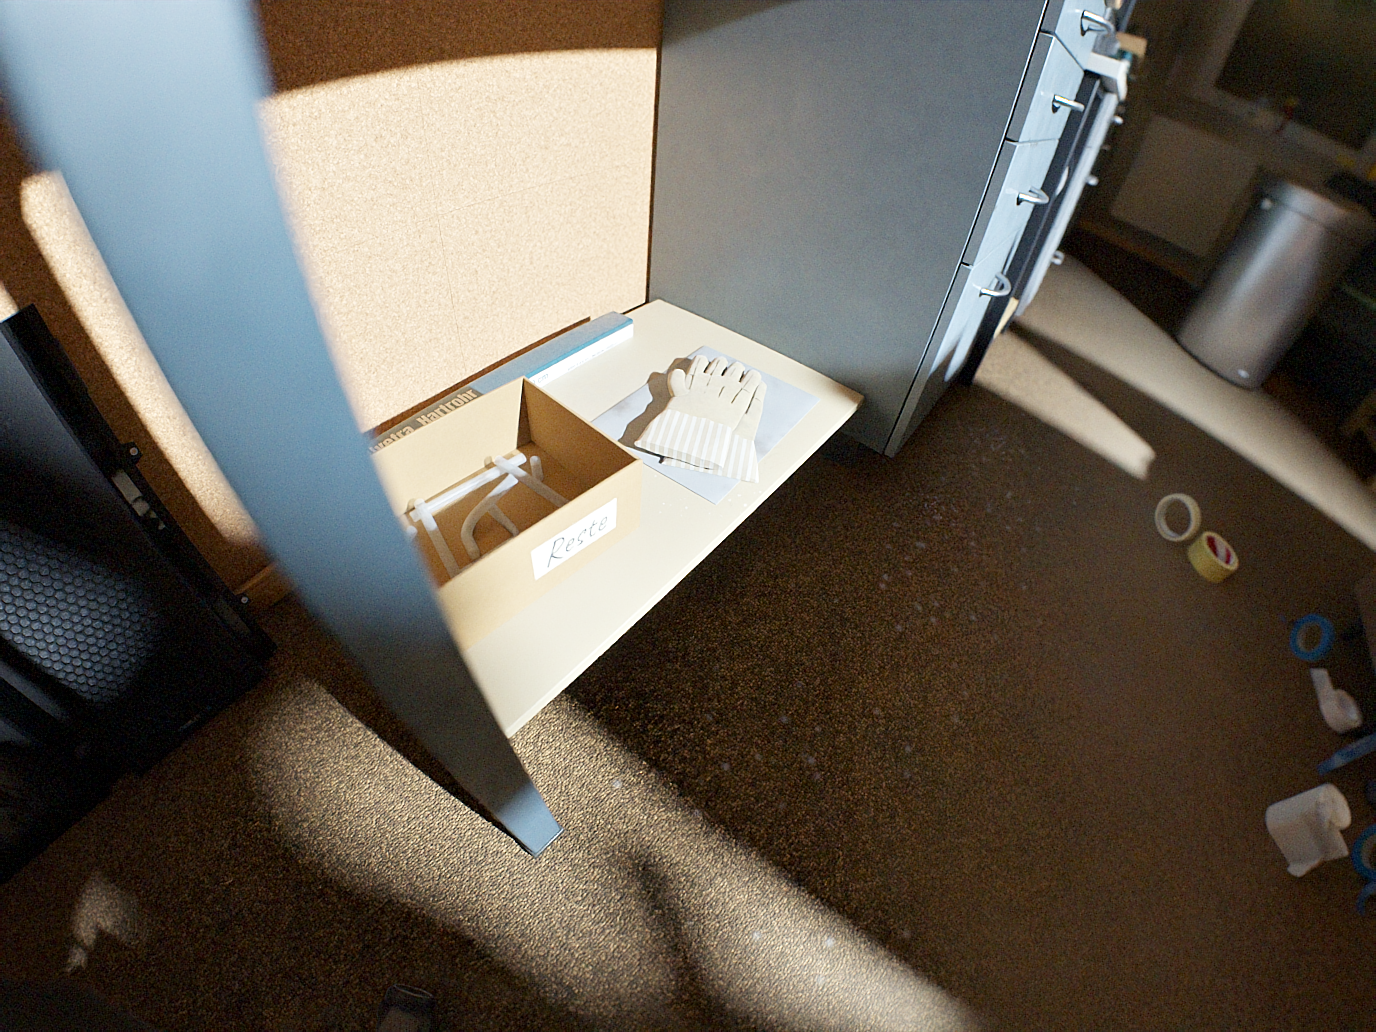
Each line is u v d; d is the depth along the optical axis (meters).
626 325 0.883
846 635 0.737
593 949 0.479
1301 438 1.283
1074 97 0.676
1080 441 1.086
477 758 0.291
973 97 0.479
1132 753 0.613
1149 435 1.143
